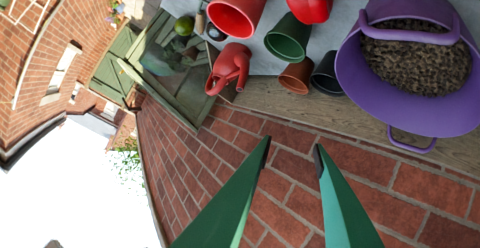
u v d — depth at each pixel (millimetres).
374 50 233
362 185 331
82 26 1732
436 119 198
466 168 137
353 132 371
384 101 282
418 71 194
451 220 136
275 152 553
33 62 901
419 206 215
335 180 76
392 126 305
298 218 401
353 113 389
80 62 2531
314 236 350
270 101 628
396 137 290
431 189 208
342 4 243
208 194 686
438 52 134
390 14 111
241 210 56
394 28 169
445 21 65
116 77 3339
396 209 252
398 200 257
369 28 118
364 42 228
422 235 179
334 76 339
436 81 177
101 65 3088
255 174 78
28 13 557
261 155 96
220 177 683
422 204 212
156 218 879
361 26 128
